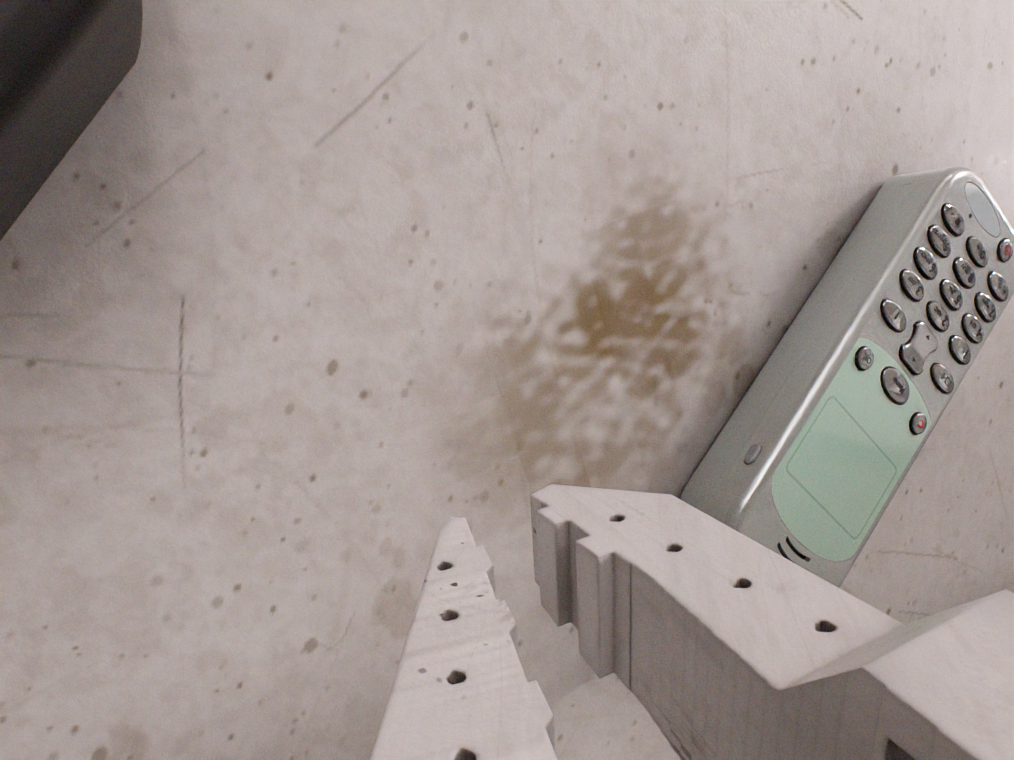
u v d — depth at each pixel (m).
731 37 0.205
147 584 0.156
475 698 0.072
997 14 0.249
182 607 0.160
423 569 0.182
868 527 0.212
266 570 0.166
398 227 0.171
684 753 0.087
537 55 0.182
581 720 0.206
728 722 0.077
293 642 0.170
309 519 0.169
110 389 0.150
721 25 0.203
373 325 0.171
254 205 0.158
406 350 0.175
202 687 0.163
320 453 0.169
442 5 0.171
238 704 0.167
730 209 0.211
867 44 0.226
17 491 0.145
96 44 0.106
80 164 0.144
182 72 0.150
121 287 0.149
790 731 0.067
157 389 0.154
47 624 0.149
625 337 0.199
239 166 0.156
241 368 0.160
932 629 0.060
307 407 0.167
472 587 0.089
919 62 0.236
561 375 0.192
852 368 0.203
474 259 0.180
